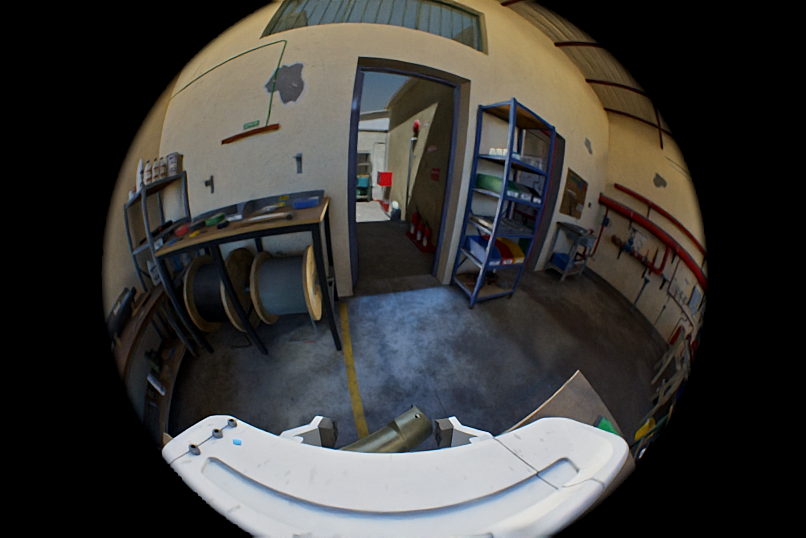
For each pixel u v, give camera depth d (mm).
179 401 377
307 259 1025
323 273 889
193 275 749
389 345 1314
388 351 1268
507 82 965
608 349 1114
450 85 1091
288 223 700
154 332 461
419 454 59
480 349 1311
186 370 628
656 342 825
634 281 1808
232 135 697
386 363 1180
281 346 1157
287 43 371
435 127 2240
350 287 1715
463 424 818
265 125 783
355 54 655
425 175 2822
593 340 1271
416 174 3159
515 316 1644
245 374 871
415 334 1424
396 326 1482
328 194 1237
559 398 266
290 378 960
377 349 1274
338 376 1049
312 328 1361
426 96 2243
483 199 1631
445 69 863
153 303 378
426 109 2354
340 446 663
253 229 649
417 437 95
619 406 520
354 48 613
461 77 933
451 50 733
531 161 1130
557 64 682
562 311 1711
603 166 1886
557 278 2408
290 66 554
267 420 667
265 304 969
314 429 80
